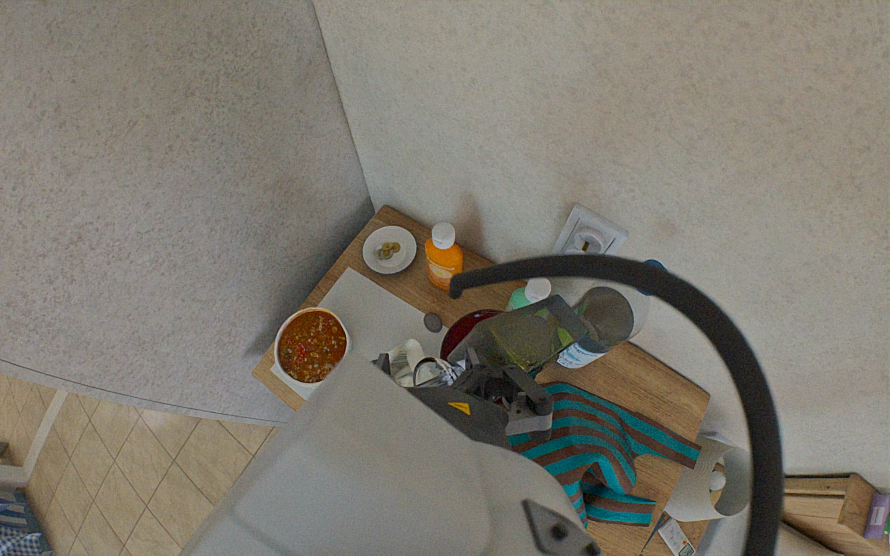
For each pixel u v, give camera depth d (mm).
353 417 52
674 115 249
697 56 192
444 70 368
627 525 488
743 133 212
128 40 209
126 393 413
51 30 139
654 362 595
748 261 305
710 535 729
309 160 545
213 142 372
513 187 481
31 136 174
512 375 216
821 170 175
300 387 619
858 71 99
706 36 174
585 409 530
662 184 319
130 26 202
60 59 162
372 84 455
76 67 180
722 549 676
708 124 232
